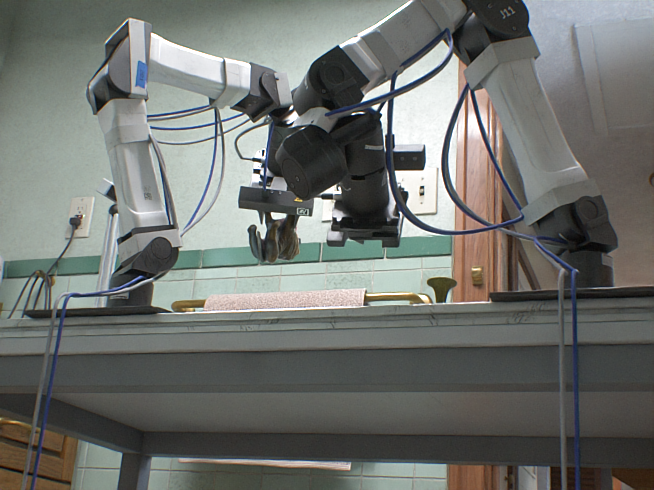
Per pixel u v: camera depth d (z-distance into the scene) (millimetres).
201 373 1167
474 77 1202
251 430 1705
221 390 1181
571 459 1518
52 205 2501
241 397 1430
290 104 1546
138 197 1368
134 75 1392
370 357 1098
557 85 3851
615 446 1502
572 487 4944
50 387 1154
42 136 2602
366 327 1116
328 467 1885
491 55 1163
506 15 1166
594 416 1369
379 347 1095
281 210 1571
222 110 2421
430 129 2194
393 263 2095
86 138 2544
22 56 2741
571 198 1120
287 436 1699
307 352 1128
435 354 1073
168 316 1216
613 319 1020
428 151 2175
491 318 1067
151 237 1350
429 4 1156
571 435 1521
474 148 2122
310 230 2207
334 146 1055
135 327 1233
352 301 1992
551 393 1251
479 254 2029
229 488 2038
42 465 2051
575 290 973
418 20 1151
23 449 1995
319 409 1473
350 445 1653
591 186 1135
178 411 1580
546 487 1973
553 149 1147
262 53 2443
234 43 2487
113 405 1572
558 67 3725
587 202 1118
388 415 1477
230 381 1150
